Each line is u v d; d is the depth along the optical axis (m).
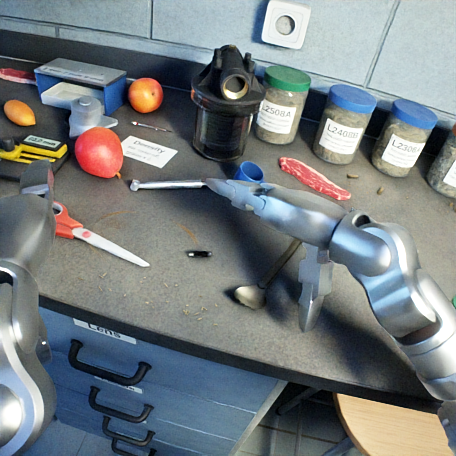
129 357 0.501
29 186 0.300
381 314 0.287
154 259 0.451
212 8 0.706
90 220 0.482
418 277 0.279
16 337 0.192
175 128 0.691
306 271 0.359
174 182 0.549
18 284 0.212
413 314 0.271
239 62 0.533
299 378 0.380
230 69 0.501
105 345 0.493
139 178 0.563
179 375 0.503
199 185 0.559
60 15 0.774
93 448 1.010
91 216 0.487
